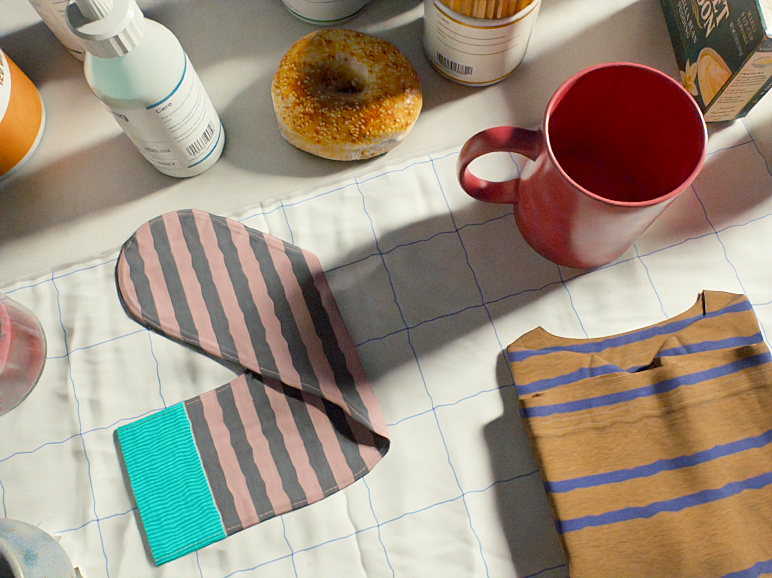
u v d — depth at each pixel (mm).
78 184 436
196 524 372
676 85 332
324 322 398
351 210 424
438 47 423
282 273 410
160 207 430
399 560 365
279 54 459
